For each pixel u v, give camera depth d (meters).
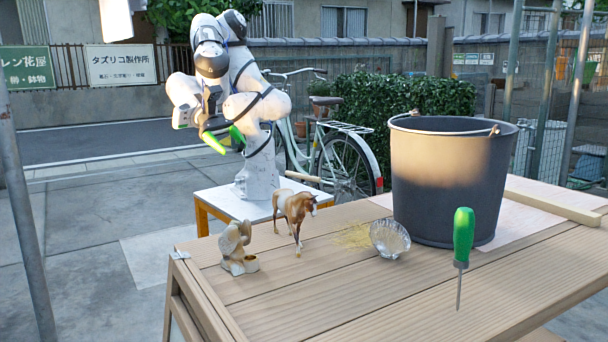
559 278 0.821
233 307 0.747
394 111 2.898
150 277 2.314
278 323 0.700
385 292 0.784
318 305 0.748
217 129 1.129
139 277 2.316
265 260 0.914
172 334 0.867
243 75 1.491
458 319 0.702
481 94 5.639
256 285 0.816
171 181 4.066
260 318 0.714
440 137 0.865
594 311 1.943
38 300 1.284
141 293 2.160
